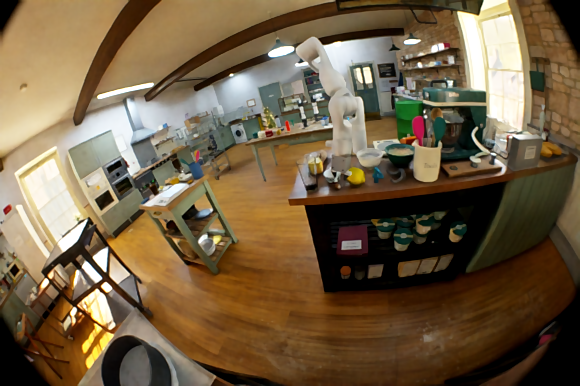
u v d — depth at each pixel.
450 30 1.512
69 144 1.965
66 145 1.889
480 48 1.163
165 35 1.724
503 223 0.480
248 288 1.366
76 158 1.911
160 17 1.253
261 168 3.198
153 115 4.349
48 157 1.467
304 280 1.331
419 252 0.776
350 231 1.081
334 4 2.032
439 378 0.265
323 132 2.585
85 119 2.321
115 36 0.903
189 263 1.769
